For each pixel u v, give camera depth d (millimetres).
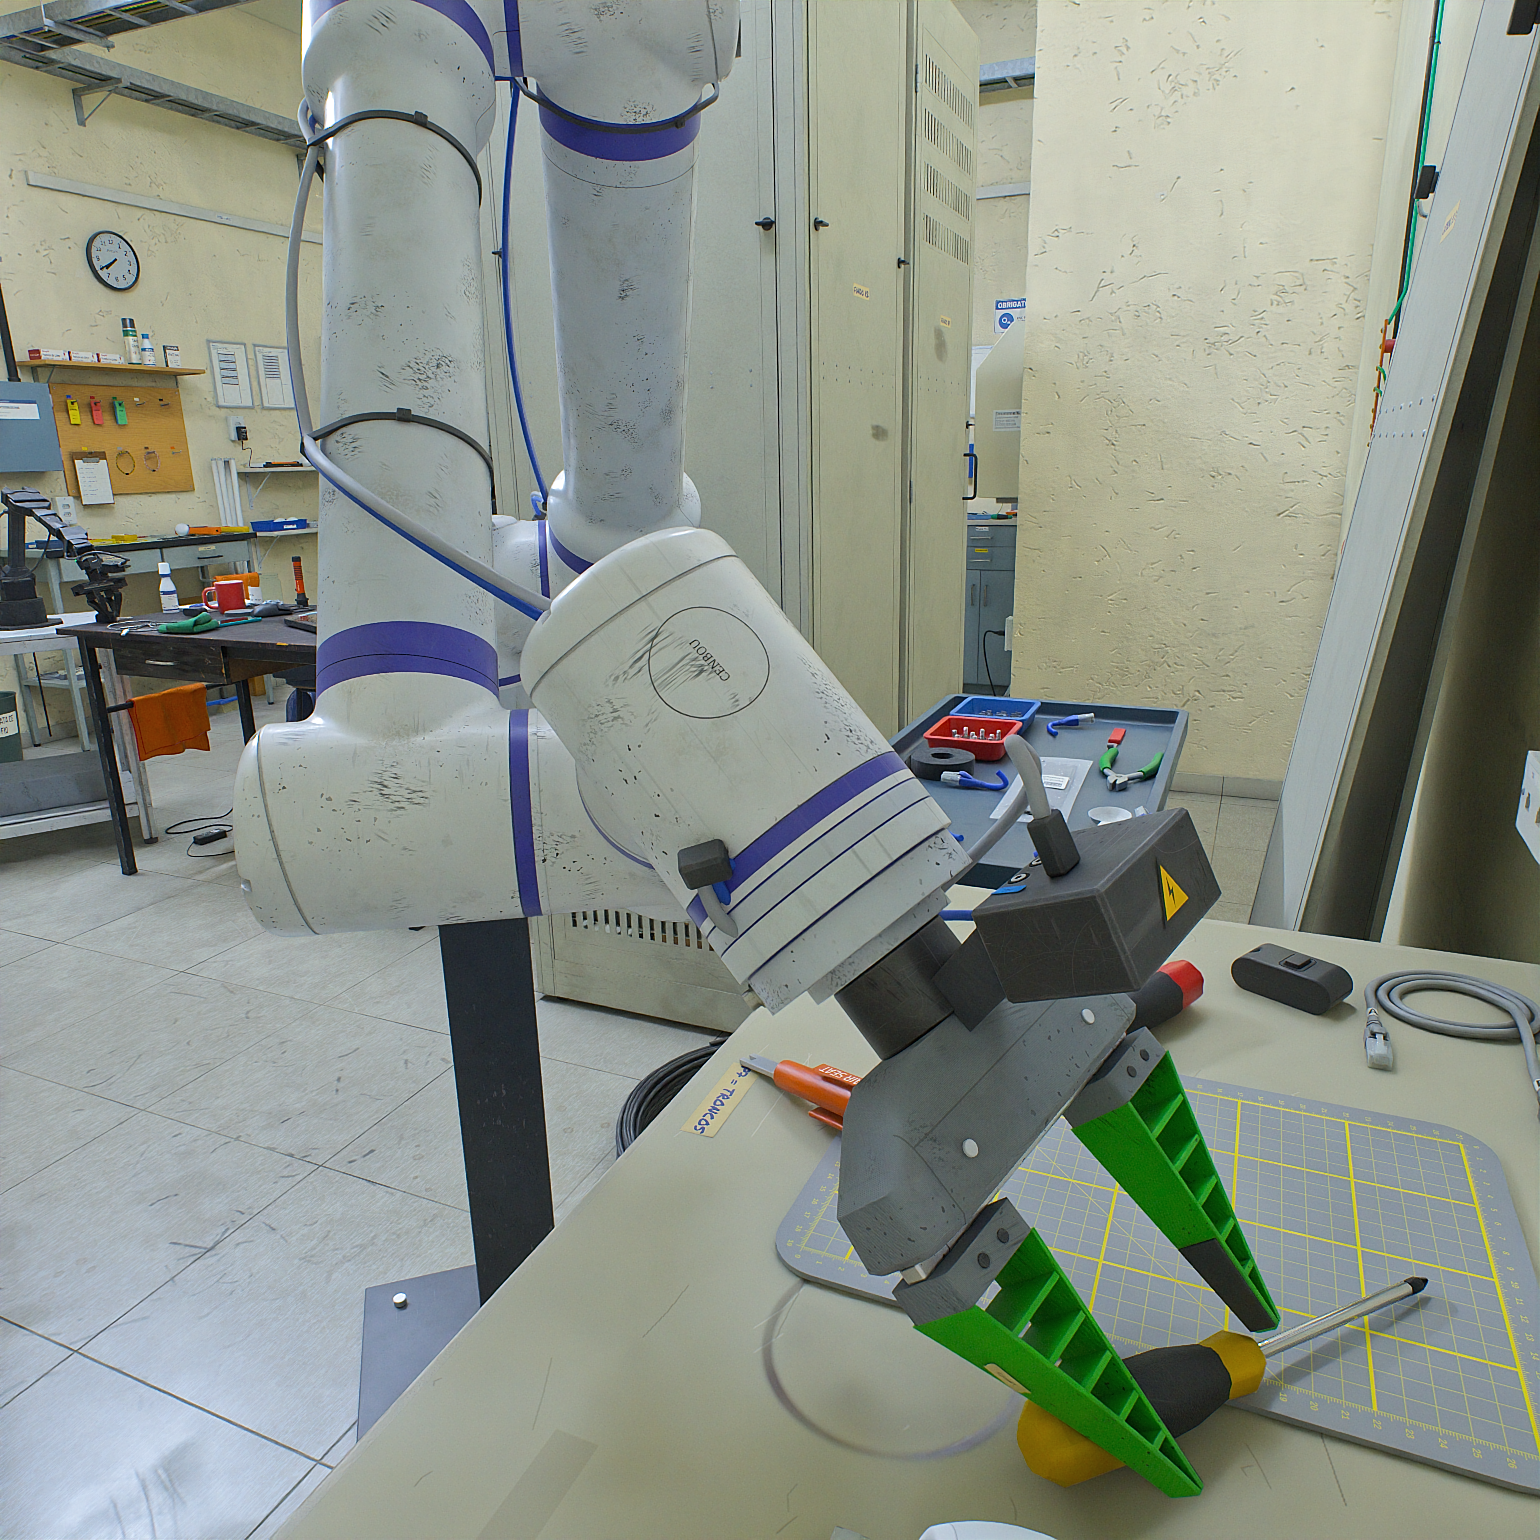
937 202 2462
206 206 5428
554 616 398
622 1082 2171
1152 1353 391
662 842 395
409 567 523
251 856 468
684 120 768
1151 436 3653
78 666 5052
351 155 604
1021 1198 508
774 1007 394
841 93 1902
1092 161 3516
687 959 2305
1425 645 921
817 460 1957
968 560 5312
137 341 5024
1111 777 1227
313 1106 2113
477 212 641
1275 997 689
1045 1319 366
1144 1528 356
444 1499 371
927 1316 345
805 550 1965
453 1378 420
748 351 1914
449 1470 382
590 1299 458
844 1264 470
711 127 1840
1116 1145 418
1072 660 3945
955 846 399
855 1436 392
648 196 801
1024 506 3875
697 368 1960
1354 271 3311
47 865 3423
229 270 5578
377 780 479
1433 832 1274
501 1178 1357
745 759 378
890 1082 365
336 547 531
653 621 389
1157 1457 343
